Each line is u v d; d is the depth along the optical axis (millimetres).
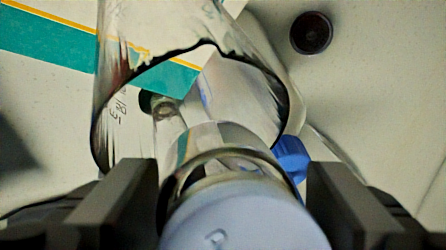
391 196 86
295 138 273
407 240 56
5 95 336
